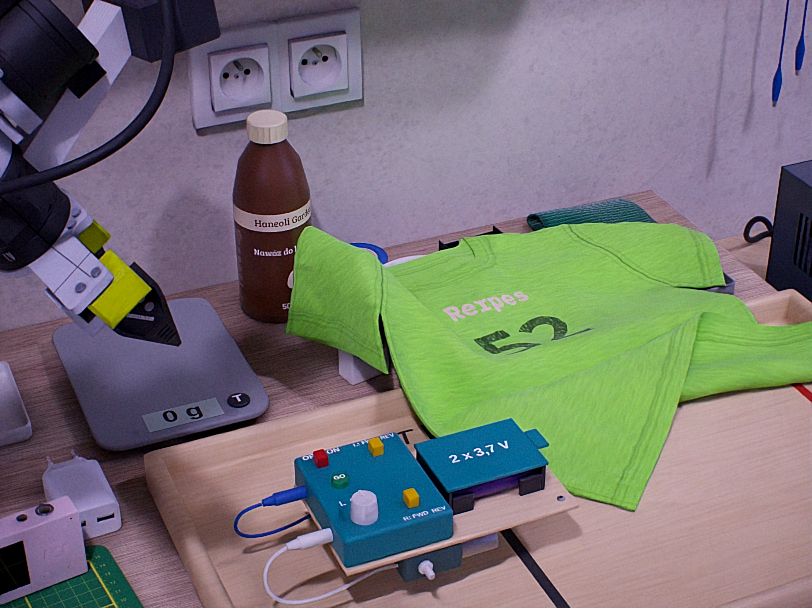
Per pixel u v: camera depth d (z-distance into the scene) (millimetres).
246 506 1092
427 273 1337
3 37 739
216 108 1274
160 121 1277
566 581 1024
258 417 1200
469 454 1027
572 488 1102
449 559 997
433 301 1293
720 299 1281
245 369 1226
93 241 805
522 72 1403
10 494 1119
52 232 794
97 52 767
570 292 1327
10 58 740
